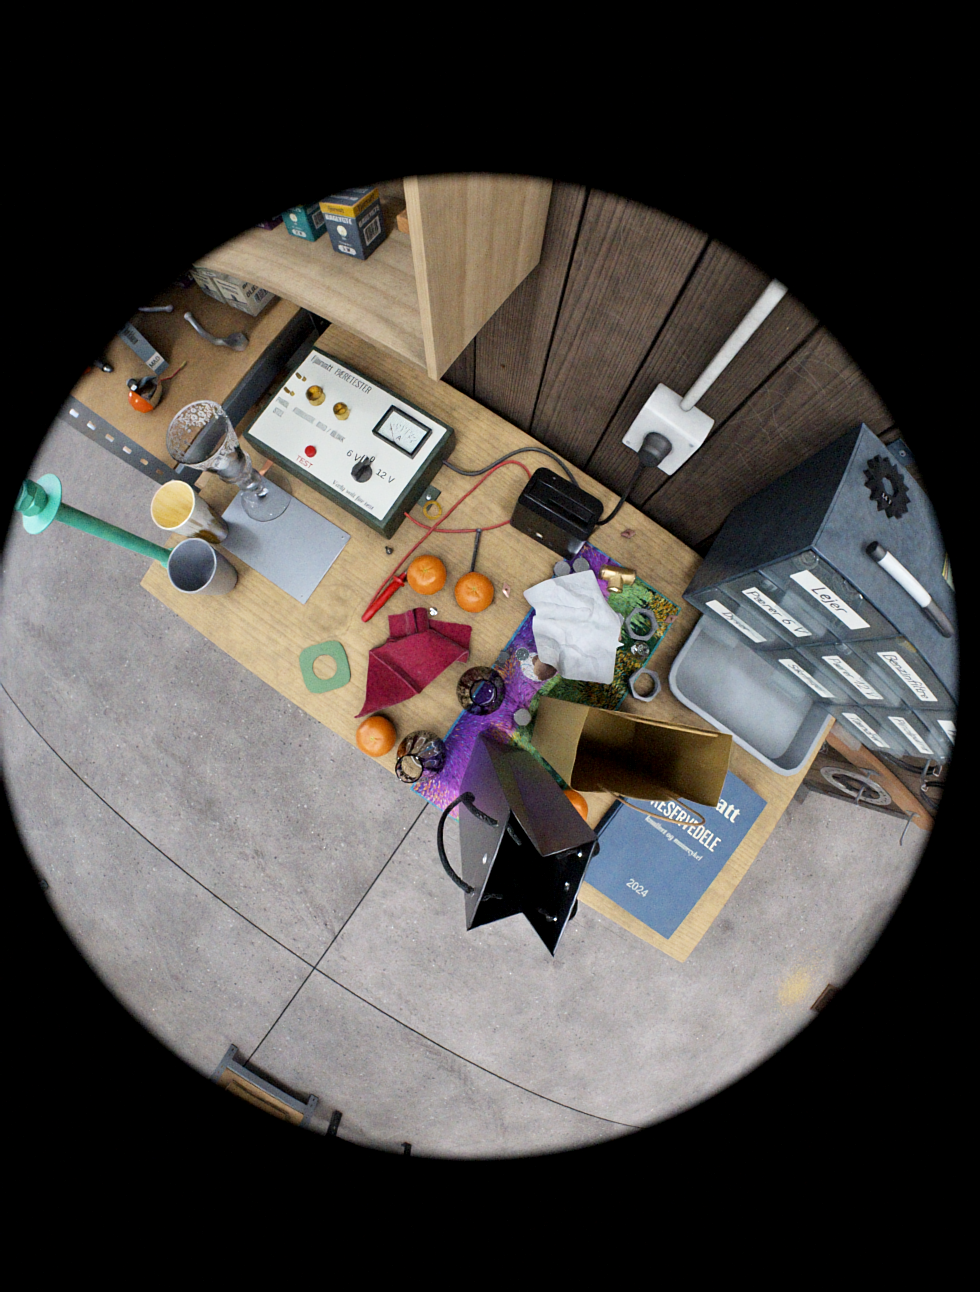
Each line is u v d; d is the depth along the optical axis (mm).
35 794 1562
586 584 680
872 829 1605
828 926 1589
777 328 328
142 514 1609
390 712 701
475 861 365
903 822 1608
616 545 715
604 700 705
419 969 1565
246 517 706
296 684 701
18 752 1567
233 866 1569
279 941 1561
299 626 704
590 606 666
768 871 1594
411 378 721
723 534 565
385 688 678
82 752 1573
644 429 510
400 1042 1553
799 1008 1574
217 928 1559
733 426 469
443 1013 1560
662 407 476
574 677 688
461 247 293
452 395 721
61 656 1585
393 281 406
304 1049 1545
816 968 1582
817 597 386
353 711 701
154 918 1555
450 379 744
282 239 407
